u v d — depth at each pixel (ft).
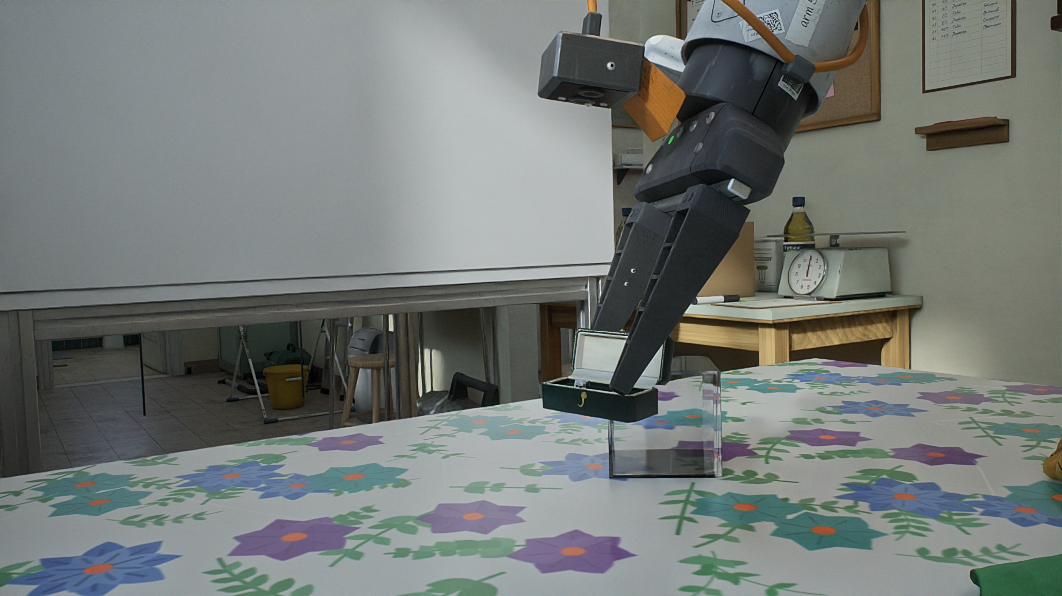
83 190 4.356
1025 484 1.896
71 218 4.333
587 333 1.466
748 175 1.210
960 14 6.759
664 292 1.263
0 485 2.151
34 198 4.245
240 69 4.735
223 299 4.783
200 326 4.725
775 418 2.649
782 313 6.273
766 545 1.575
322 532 1.722
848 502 1.809
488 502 1.886
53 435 15.136
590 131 5.976
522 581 1.443
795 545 1.570
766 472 2.055
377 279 5.218
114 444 14.274
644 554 1.549
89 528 1.793
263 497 1.977
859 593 1.354
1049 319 6.346
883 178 7.434
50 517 1.876
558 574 1.469
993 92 6.594
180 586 1.467
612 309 1.505
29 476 2.230
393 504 1.893
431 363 15.187
